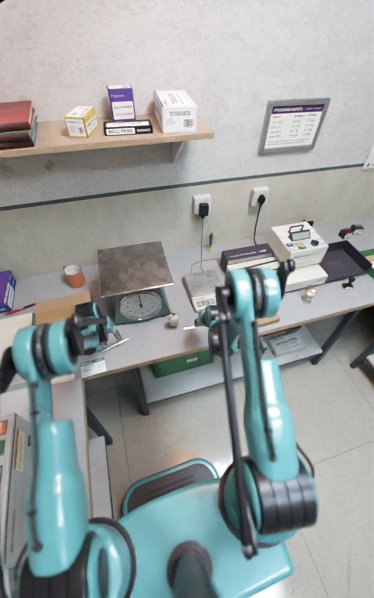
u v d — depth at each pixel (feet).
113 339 3.842
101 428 4.547
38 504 1.241
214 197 4.526
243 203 4.789
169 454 5.201
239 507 1.347
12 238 4.019
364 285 4.673
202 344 3.832
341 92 3.830
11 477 2.109
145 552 1.747
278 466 1.422
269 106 3.641
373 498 4.817
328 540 4.431
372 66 3.676
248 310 1.592
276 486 1.399
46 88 2.887
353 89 3.845
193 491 1.970
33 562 1.179
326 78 3.632
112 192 3.957
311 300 4.383
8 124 2.434
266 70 3.363
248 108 3.639
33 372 1.457
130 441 5.328
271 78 3.446
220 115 3.604
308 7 2.991
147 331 3.945
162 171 3.944
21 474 2.263
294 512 1.359
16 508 2.074
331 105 3.931
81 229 4.248
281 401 1.522
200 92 3.338
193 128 2.933
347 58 3.515
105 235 4.455
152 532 1.814
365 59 3.582
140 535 1.802
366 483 4.966
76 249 4.488
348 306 4.356
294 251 4.171
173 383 5.438
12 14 2.385
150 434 5.422
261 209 5.007
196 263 4.902
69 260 4.606
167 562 1.719
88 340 2.259
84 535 1.320
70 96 2.999
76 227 4.197
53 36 2.605
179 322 3.947
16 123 2.448
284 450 1.436
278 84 3.522
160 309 3.875
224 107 3.545
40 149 2.626
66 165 3.509
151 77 3.086
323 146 4.399
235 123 3.736
